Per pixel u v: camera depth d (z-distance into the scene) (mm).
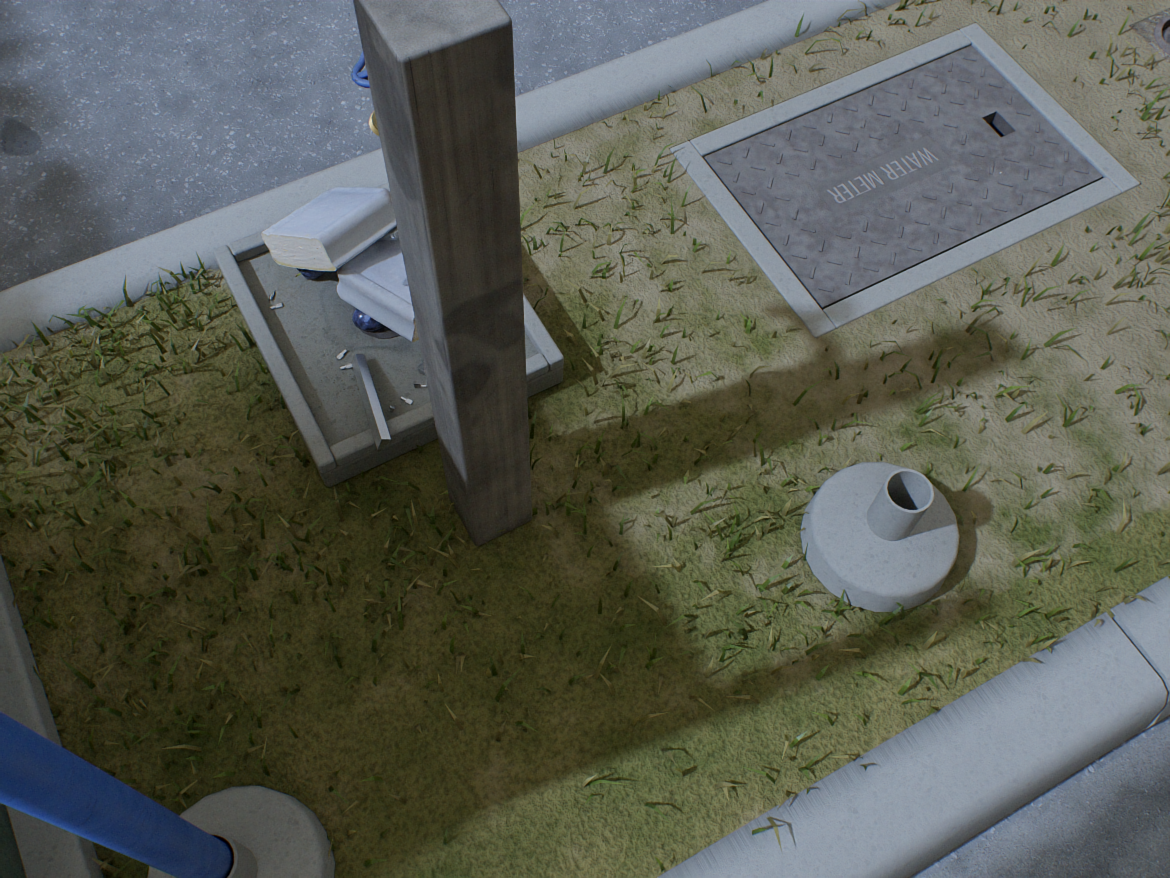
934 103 1933
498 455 1311
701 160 1856
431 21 770
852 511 1473
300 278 1663
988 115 1924
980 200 1829
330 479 1525
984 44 2001
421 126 812
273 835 1265
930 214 1812
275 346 1575
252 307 1607
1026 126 1910
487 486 1365
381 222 1577
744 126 1895
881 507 1403
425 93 788
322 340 1610
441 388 1187
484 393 1175
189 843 1030
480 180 894
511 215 951
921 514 1385
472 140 851
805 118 1910
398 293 1545
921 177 1850
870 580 1438
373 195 1581
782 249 1772
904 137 1893
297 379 1577
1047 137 1899
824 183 1840
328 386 1573
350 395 1566
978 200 1828
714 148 1870
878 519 1424
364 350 1603
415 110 797
